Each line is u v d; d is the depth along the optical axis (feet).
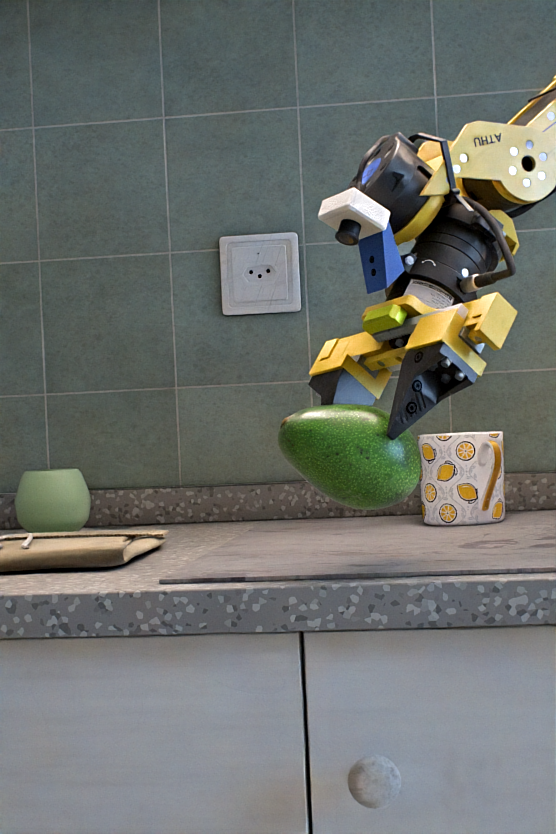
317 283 5.038
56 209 5.166
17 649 3.198
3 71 5.189
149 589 3.094
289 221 5.050
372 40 5.006
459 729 3.065
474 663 3.060
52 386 5.172
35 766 3.194
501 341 3.011
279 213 5.055
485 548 3.544
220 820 3.138
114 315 5.139
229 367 5.083
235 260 5.049
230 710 3.133
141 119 5.120
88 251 5.150
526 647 3.044
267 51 5.057
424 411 3.062
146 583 3.214
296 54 5.043
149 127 5.117
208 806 3.141
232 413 5.083
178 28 5.100
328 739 3.104
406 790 3.081
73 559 3.527
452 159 3.266
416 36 4.985
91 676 3.175
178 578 3.182
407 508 4.974
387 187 3.228
